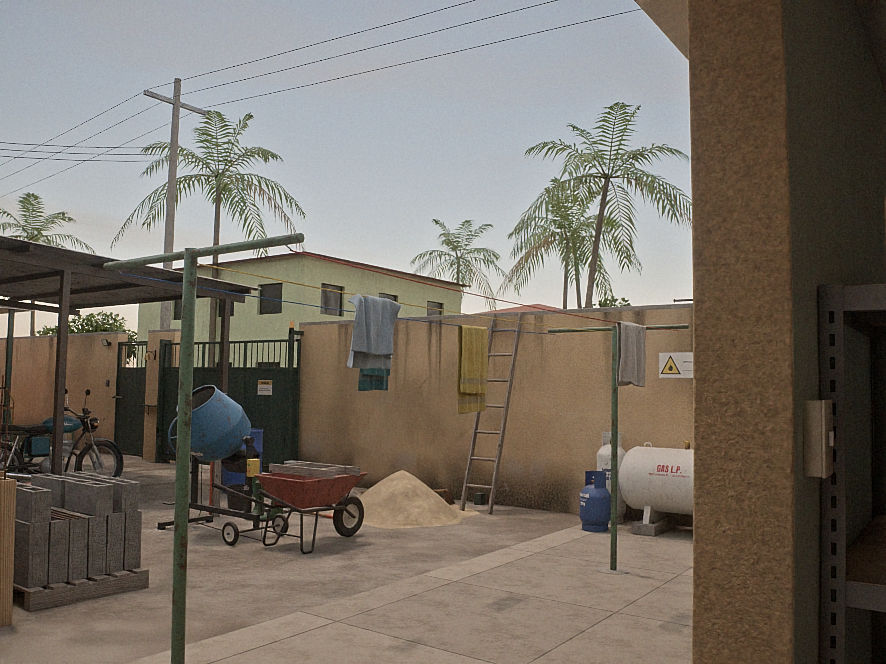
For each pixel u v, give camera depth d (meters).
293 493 6.145
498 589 5.119
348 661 3.715
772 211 1.120
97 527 4.755
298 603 4.695
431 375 9.535
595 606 4.736
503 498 8.801
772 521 1.089
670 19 2.089
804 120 1.229
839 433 1.222
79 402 14.460
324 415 10.576
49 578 4.488
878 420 1.873
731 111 1.165
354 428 10.232
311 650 3.858
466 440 9.160
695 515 1.156
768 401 1.105
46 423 8.787
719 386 1.149
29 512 4.444
